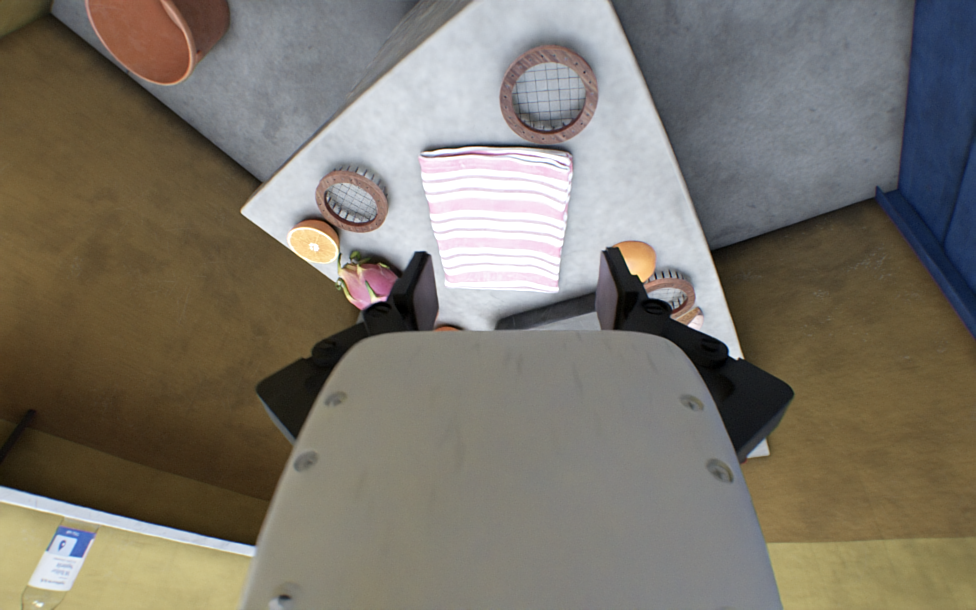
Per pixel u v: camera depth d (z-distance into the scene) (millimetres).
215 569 1073
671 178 431
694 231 487
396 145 437
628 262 508
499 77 364
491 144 425
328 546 64
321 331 1621
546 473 71
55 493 842
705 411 85
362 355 110
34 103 981
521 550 60
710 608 52
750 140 1197
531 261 551
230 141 1405
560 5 308
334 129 426
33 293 902
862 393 1047
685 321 615
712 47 999
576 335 111
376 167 463
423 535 63
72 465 883
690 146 1247
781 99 1079
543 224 491
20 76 964
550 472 72
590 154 421
